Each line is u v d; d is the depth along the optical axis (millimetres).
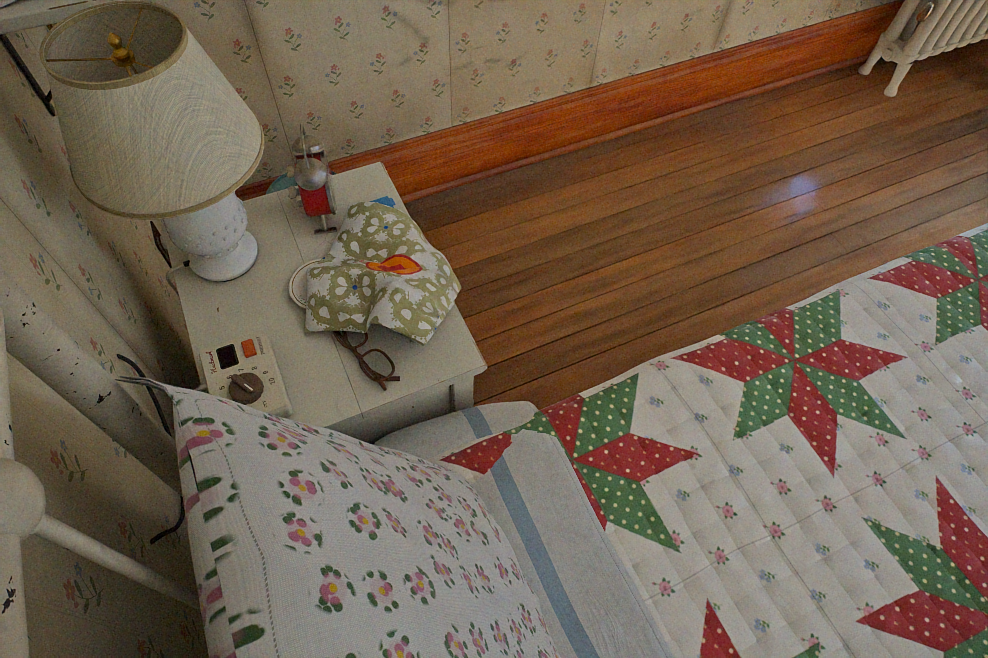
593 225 1950
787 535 855
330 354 904
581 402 954
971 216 2019
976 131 2237
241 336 916
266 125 1597
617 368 1687
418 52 1618
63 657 446
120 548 602
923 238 1963
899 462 916
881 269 1111
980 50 2493
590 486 881
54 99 686
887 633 794
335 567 442
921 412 959
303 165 921
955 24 2165
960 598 819
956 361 1009
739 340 1013
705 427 935
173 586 493
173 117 692
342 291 903
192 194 746
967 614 809
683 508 871
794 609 806
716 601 808
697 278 1854
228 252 937
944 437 939
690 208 2000
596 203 1999
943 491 895
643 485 885
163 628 631
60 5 756
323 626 412
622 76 1996
